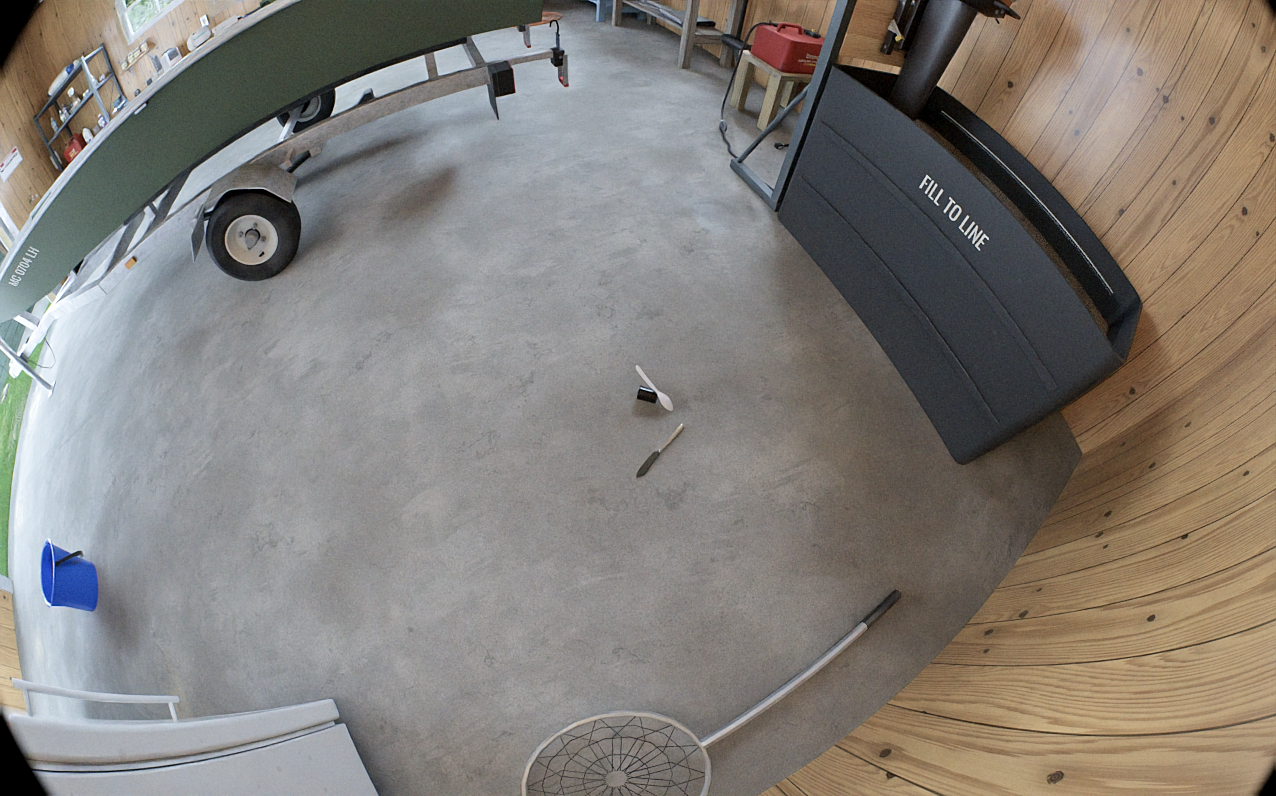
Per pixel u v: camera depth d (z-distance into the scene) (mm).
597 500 945
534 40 2330
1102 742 189
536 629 796
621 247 1317
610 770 659
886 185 962
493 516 901
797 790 593
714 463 1012
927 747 494
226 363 981
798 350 1193
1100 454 979
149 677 417
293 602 715
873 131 920
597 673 765
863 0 753
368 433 952
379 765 573
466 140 1593
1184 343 602
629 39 2401
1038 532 962
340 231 1287
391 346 1077
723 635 825
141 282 1108
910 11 803
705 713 738
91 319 945
